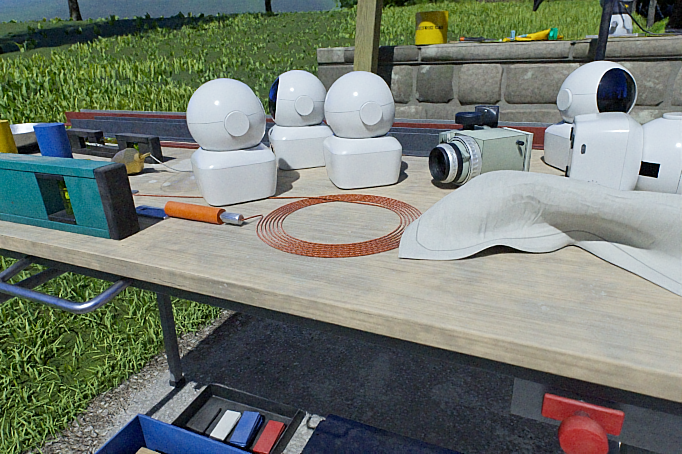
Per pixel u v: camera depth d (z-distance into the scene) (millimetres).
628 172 411
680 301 288
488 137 503
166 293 402
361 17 2026
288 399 1317
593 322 270
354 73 512
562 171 575
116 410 1301
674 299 290
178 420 1205
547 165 605
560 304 290
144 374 1442
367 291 314
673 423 259
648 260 331
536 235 364
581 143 420
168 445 1077
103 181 392
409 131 741
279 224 438
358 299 304
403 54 2258
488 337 263
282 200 507
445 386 1343
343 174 521
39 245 421
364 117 498
